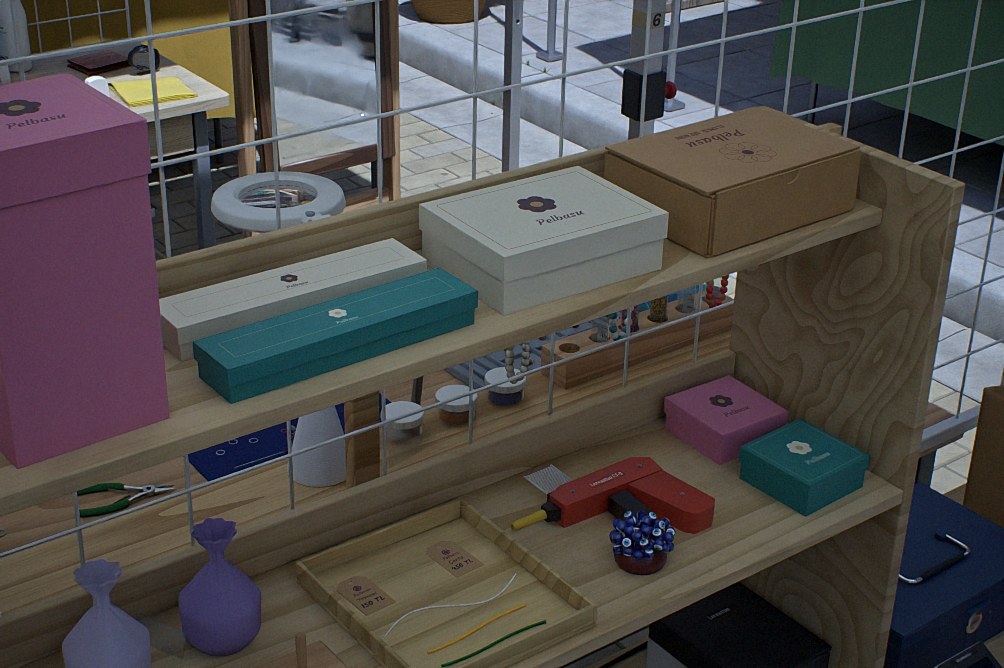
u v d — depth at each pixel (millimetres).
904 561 1730
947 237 1340
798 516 1416
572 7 6281
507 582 1312
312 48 3766
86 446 1008
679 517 1387
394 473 1383
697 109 5206
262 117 3737
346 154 3916
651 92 2604
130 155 946
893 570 1504
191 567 1274
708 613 1622
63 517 1916
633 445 1519
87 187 936
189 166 4979
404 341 1136
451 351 1137
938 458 3503
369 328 1108
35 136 914
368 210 1247
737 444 1494
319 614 1275
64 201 932
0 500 956
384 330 1117
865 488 1460
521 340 1176
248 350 1069
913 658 1646
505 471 1457
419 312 1131
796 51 4914
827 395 1507
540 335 1186
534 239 1190
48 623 1209
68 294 958
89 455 998
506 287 1177
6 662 1200
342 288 1168
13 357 950
